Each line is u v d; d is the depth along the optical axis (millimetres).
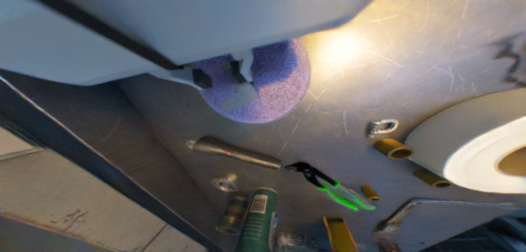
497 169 120
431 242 329
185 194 315
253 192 329
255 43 60
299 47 113
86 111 164
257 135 209
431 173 182
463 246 1282
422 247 355
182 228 351
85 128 163
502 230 1503
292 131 192
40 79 134
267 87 139
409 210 252
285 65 124
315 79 143
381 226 307
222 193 365
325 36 119
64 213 149
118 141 194
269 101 149
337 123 171
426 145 142
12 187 122
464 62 114
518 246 1645
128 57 62
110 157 185
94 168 196
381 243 380
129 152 207
